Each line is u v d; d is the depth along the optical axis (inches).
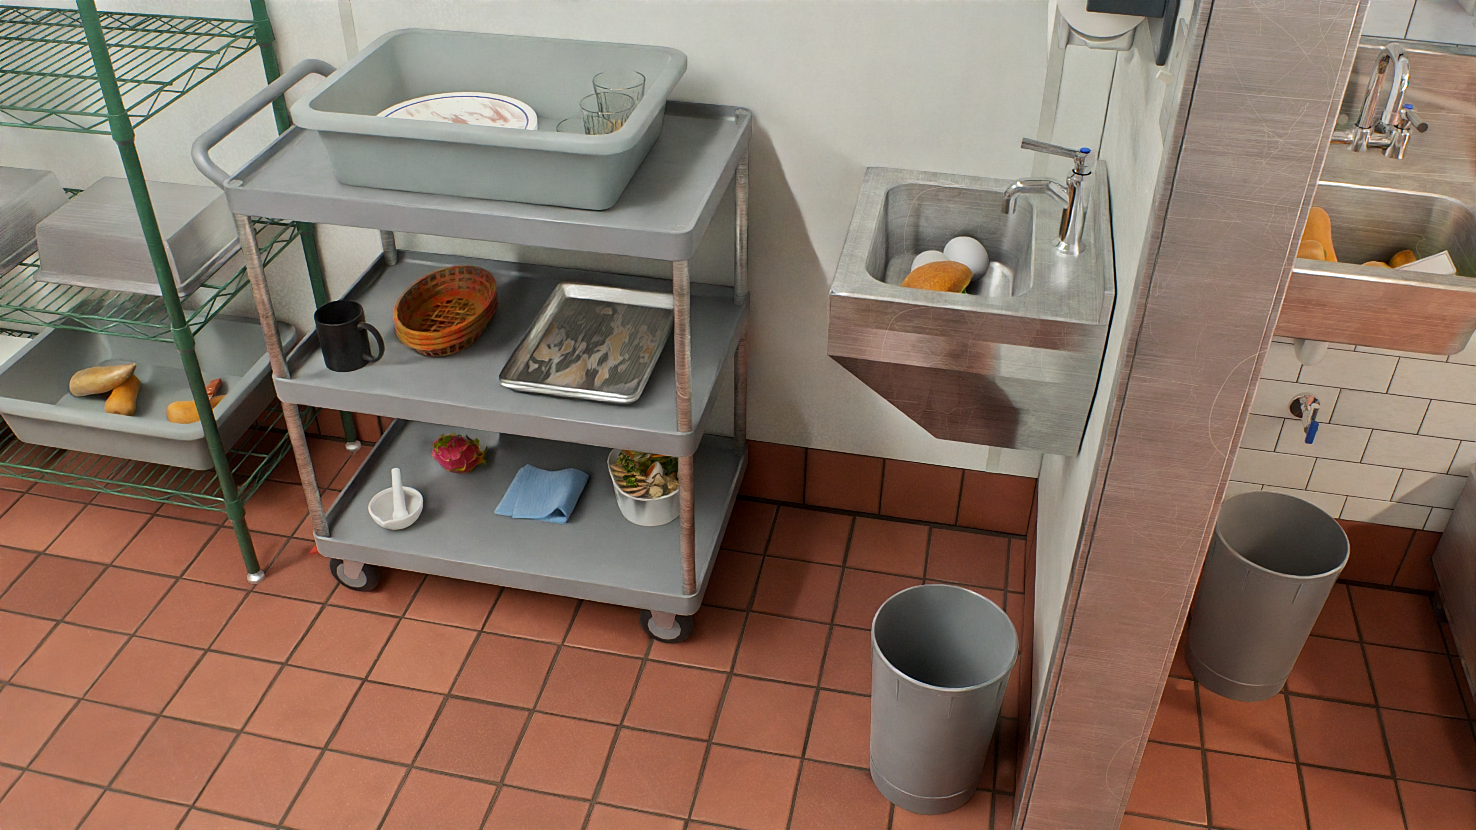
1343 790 79.25
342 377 82.38
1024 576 95.61
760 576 95.48
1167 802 78.66
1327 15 42.26
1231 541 86.21
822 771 80.70
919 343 65.00
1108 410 54.70
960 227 75.84
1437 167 73.85
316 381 82.00
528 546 89.49
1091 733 65.19
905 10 77.03
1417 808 78.06
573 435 77.88
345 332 81.03
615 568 87.69
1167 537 56.71
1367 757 81.42
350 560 89.44
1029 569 92.41
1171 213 47.69
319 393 80.46
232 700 85.09
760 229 88.23
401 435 100.03
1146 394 52.59
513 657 88.59
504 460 97.49
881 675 73.02
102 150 96.45
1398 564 93.07
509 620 91.51
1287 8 42.43
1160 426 53.36
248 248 75.10
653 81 79.57
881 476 98.80
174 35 83.94
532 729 83.35
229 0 86.48
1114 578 58.77
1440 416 85.12
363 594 93.57
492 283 86.90
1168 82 49.56
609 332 86.24
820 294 90.28
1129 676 62.24
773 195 86.45
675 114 83.09
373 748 81.95
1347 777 80.08
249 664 87.79
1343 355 84.07
